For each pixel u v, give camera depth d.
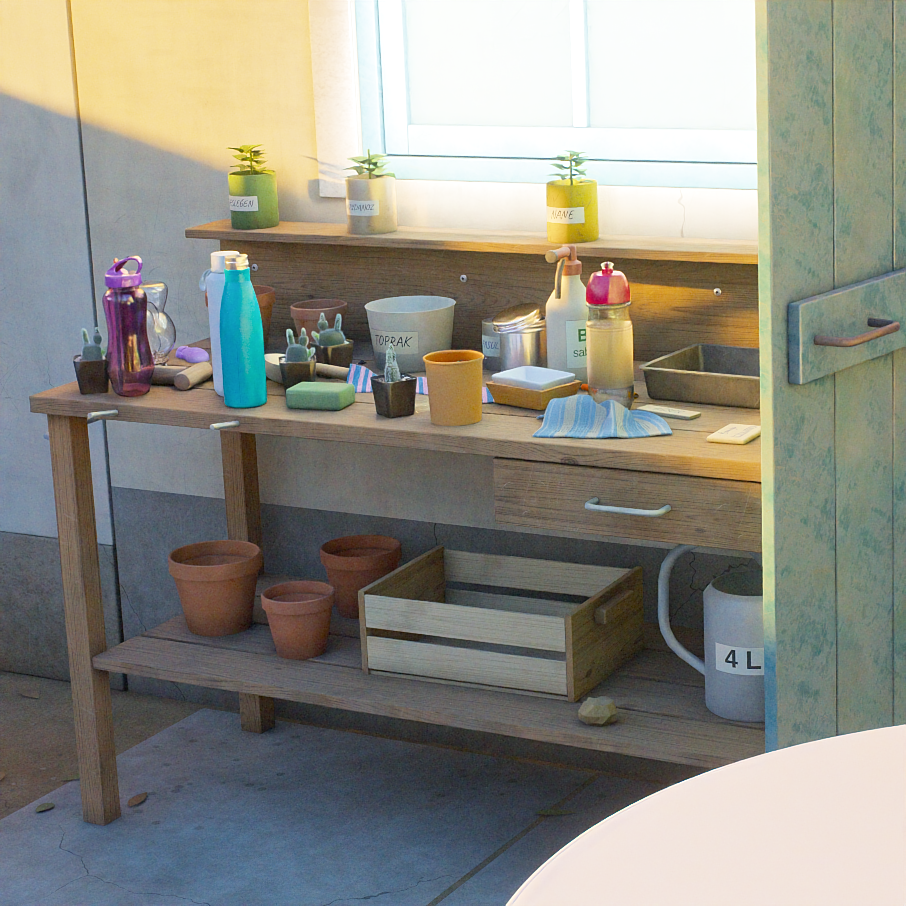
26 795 4.374
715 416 3.654
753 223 3.956
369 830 4.139
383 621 3.939
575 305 3.866
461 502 4.382
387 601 3.925
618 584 3.926
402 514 4.455
